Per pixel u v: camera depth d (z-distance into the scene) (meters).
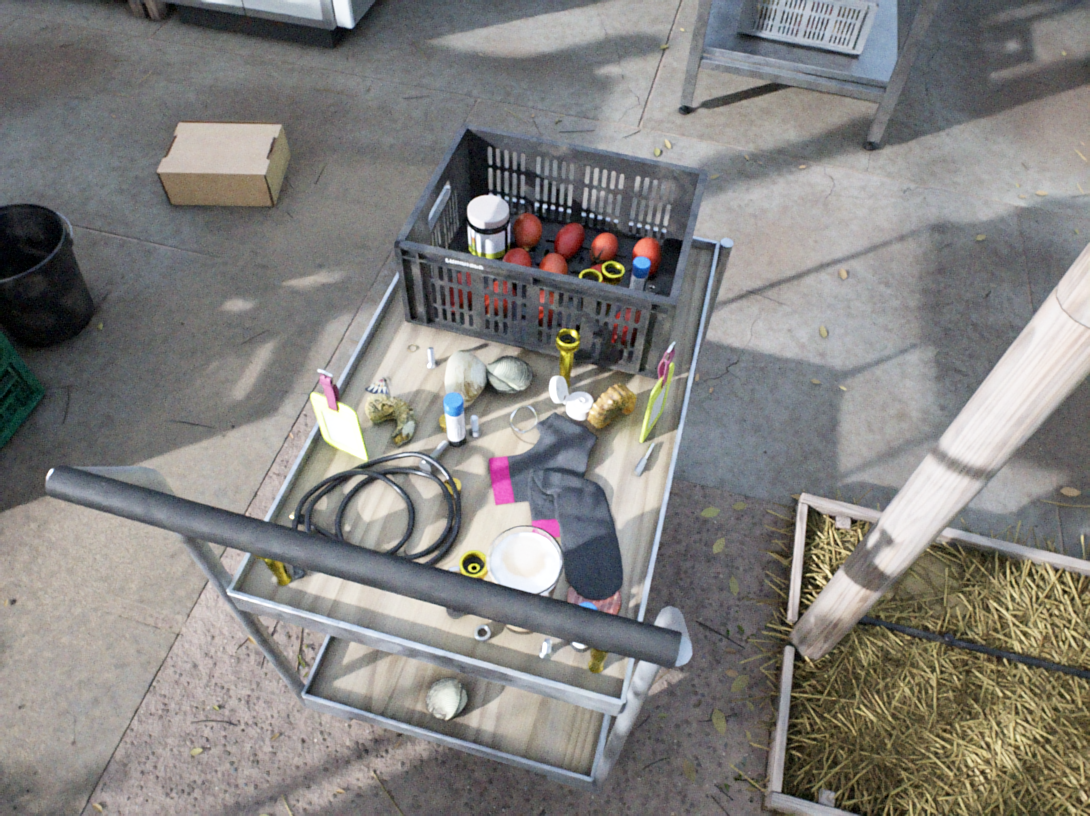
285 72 2.727
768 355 2.060
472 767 1.450
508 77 2.757
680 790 1.441
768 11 2.483
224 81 2.684
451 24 2.950
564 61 2.831
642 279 1.207
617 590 0.994
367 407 1.120
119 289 2.107
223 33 2.861
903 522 1.126
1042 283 2.263
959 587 1.636
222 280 2.140
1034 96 2.835
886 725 1.462
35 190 2.327
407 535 1.026
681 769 1.462
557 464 1.103
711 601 1.659
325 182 2.392
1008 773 1.418
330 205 2.332
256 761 1.441
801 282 2.222
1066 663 1.538
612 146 2.550
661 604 1.650
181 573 1.648
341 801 1.408
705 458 1.867
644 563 1.026
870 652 1.542
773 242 2.312
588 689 0.929
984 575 1.663
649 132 2.602
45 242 1.989
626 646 0.577
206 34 2.854
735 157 2.543
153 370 1.954
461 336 1.237
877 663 1.530
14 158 2.411
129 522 1.711
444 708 1.286
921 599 1.609
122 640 1.560
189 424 1.865
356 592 0.987
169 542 1.687
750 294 2.187
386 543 1.028
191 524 0.618
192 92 2.641
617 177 1.271
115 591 1.619
